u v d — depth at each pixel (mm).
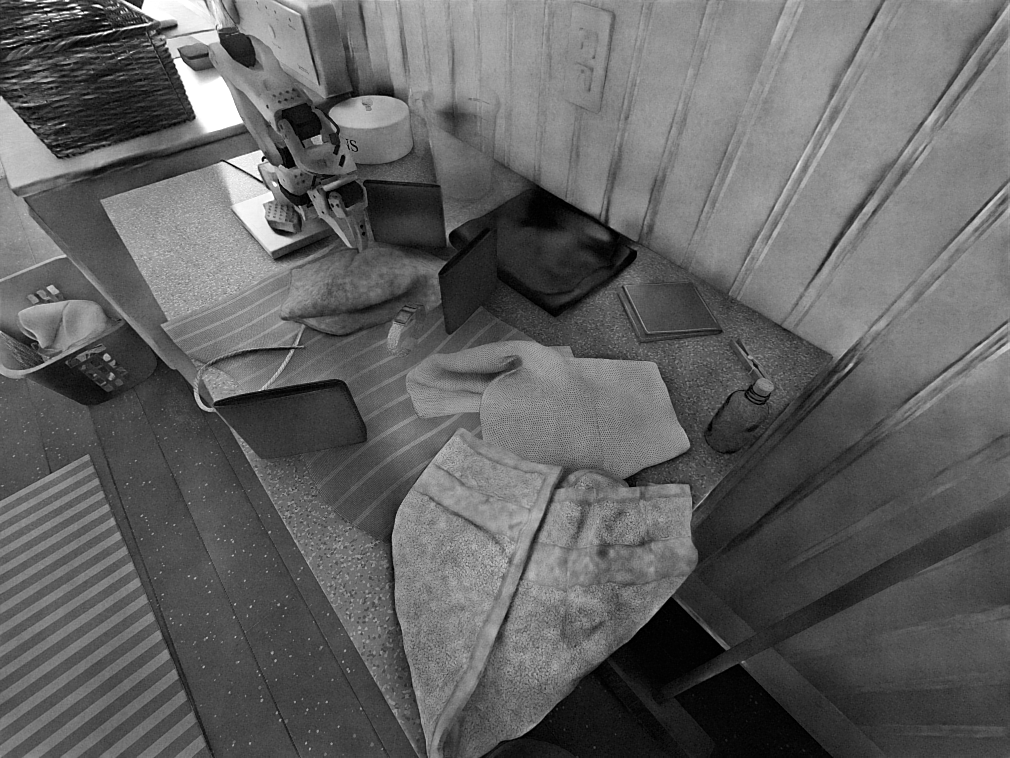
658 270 666
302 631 1171
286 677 1110
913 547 503
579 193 752
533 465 437
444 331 584
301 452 470
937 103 386
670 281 651
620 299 622
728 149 536
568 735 1045
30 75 747
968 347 458
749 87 486
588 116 661
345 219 607
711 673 825
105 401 1607
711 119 533
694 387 532
